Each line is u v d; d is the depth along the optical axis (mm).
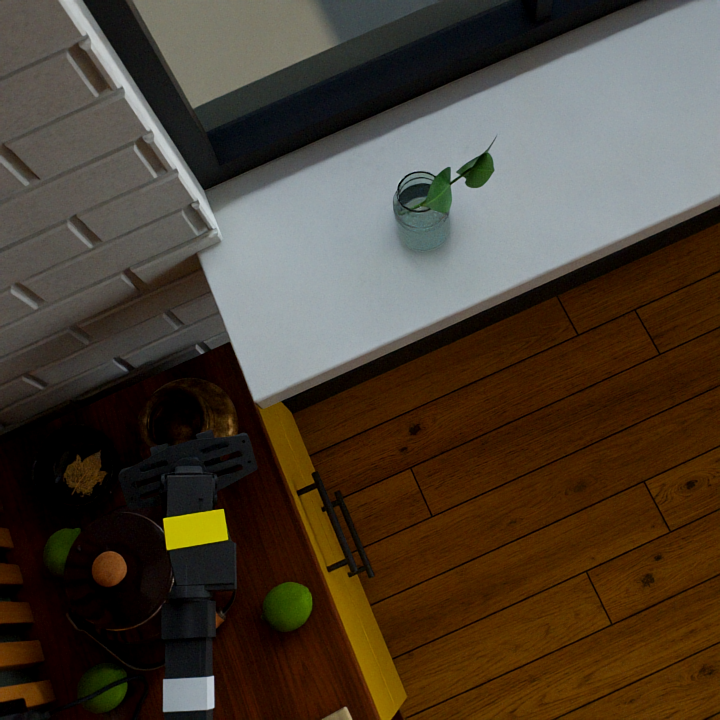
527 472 1721
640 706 1562
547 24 1068
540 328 1811
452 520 1710
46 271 976
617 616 1616
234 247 1061
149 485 912
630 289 1813
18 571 1205
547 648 1613
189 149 1002
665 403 1729
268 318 1026
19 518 1237
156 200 933
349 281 1028
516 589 1654
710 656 1573
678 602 1610
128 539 1053
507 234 1022
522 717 1581
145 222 963
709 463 1682
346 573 1466
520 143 1058
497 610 1646
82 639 1172
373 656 1339
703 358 1748
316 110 1068
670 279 1809
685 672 1570
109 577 1010
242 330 1025
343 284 1028
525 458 1730
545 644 1616
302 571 1165
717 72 1056
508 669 1610
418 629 1653
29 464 1261
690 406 1721
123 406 1271
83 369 1240
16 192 835
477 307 1013
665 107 1049
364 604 1522
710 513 1659
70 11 657
